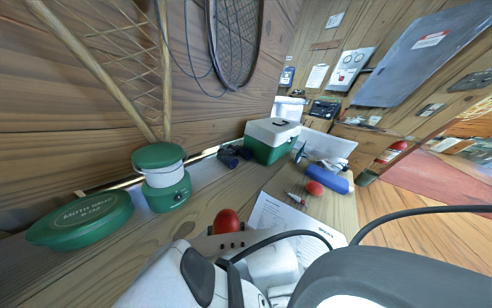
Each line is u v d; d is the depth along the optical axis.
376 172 1.733
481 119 4.224
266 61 0.565
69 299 0.210
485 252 1.275
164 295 0.072
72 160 0.265
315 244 0.298
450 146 3.479
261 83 0.608
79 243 0.243
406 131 1.488
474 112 4.032
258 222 0.318
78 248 0.248
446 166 2.816
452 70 1.287
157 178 0.261
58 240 0.224
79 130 0.253
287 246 0.164
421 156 3.188
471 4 1.158
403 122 1.479
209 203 0.346
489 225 1.563
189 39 0.311
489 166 3.020
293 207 0.378
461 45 1.193
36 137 0.233
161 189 0.277
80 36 0.220
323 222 0.352
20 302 0.213
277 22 0.517
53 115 0.232
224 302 0.080
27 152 0.236
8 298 0.216
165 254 0.080
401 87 1.354
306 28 1.764
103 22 0.228
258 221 0.321
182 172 0.310
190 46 0.317
